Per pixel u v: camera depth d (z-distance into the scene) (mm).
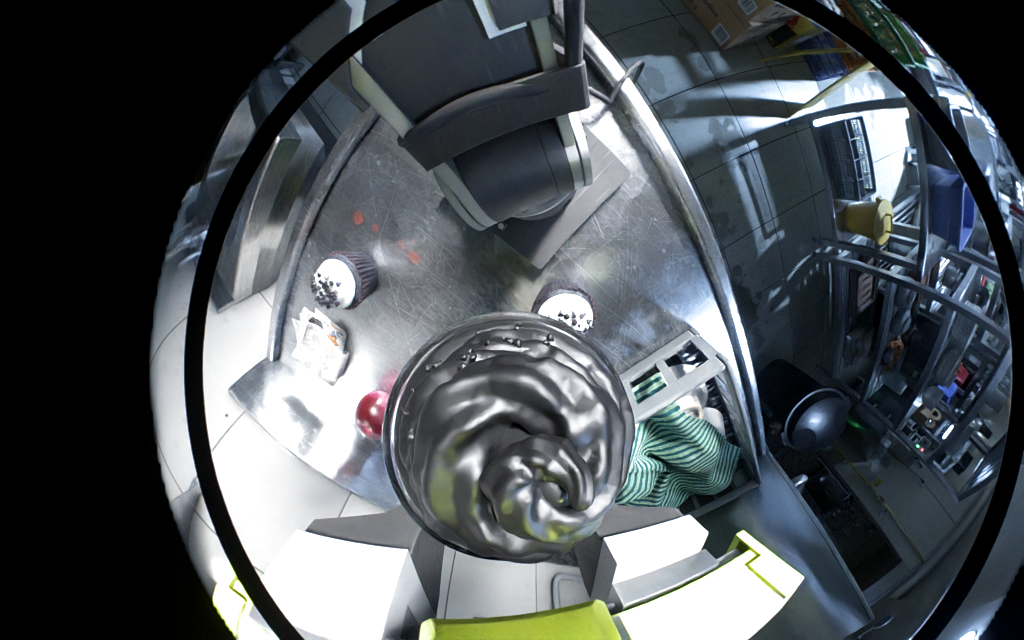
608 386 68
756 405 426
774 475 543
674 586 54
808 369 1776
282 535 112
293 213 165
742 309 1312
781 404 1408
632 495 434
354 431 310
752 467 487
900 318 773
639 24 400
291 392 214
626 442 72
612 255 249
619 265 256
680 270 270
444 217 190
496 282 243
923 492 1163
